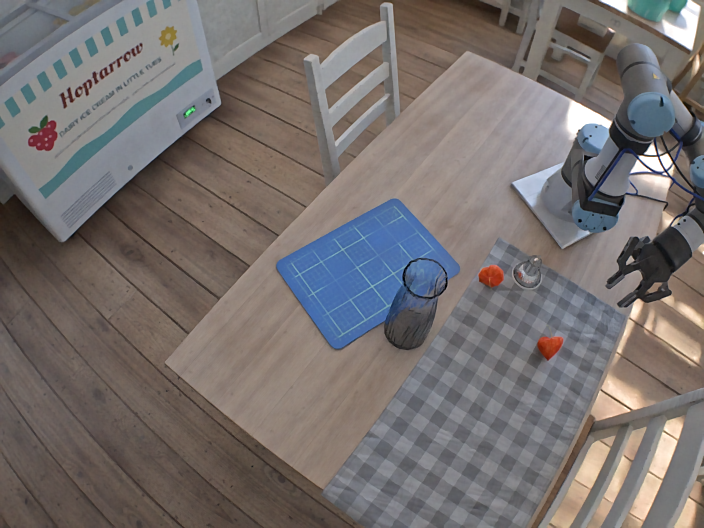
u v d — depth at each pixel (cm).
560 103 118.8
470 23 269.3
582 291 89.6
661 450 142.4
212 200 195.0
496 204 100.1
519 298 88.8
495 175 104.3
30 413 147.2
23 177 143.3
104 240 185.1
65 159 156.7
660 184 105.3
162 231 187.2
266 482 140.3
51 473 136.9
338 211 98.6
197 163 205.8
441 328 85.7
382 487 71.8
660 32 149.0
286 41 254.9
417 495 71.2
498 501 70.3
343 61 112.8
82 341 162.4
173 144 212.5
